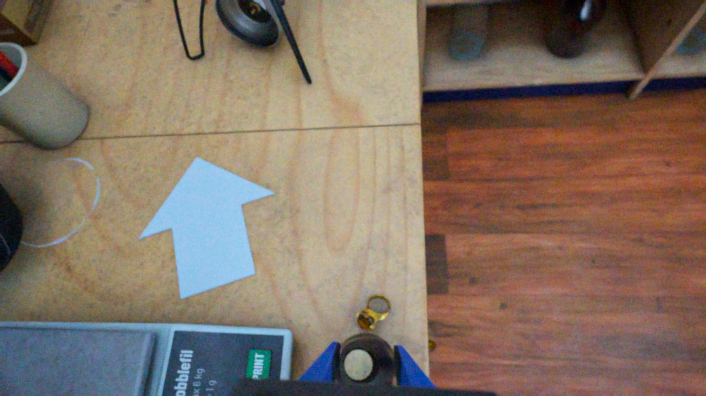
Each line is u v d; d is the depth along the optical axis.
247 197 0.380
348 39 0.441
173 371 0.284
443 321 1.167
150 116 0.437
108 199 0.402
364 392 0.119
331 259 0.346
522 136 1.360
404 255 0.339
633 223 1.200
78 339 0.287
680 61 1.253
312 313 0.331
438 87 1.344
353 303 0.329
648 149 1.282
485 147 1.363
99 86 0.465
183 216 0.381
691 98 1.330
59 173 0.424
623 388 1.043
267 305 0.338
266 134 0.406
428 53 1.400
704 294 1.101
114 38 0.493
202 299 0.348
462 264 1.222
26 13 0.495
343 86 0.417
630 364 1.061
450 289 1.199
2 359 0.289
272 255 0.355
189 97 0.440
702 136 1.274
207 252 0.363
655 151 1.276
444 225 1.277
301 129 0.405
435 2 1.038
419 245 0.340
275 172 0.388
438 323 1.166
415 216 0.351
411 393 0.120
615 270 1.156
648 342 1.075
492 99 1.433
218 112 0.426
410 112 0.393
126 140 0.428
